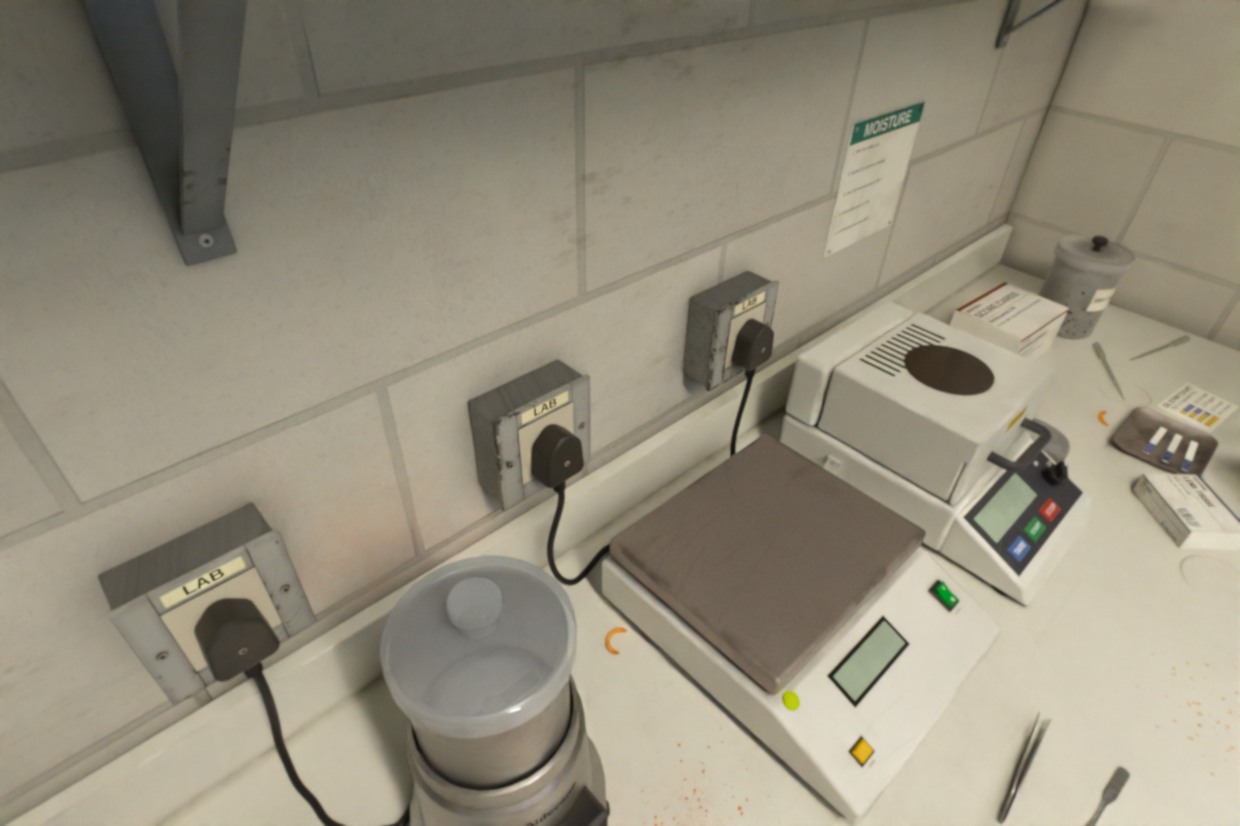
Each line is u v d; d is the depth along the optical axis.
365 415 0.525
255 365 0.446
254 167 0.389
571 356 0.657
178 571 0.441
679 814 0.569
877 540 0.677
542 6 0.464
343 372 0.494
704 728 0.627
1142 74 1.113
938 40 0.849
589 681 0.660
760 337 0.746
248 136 0.380
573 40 0.493
